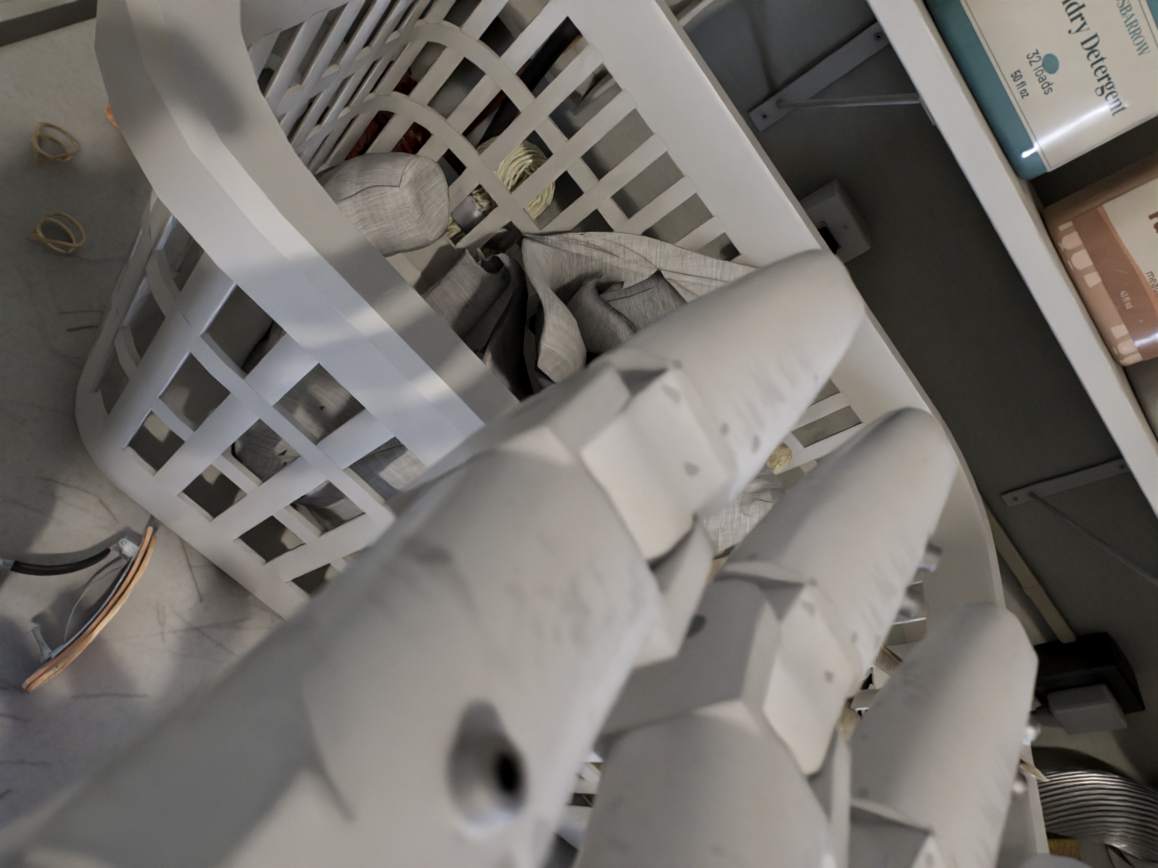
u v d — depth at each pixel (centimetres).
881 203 78.8
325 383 45.5
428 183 50.1
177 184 18.3
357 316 19.3
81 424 36.3
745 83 75.1
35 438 36.4
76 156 43.2
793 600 5.7
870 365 57.1
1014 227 48.3
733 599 5.6
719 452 5.3
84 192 42.8
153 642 36.8
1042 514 97.3
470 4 70.3
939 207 77.5
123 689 35.2
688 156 50.7
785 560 5.9
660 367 5.2
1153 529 94.3
